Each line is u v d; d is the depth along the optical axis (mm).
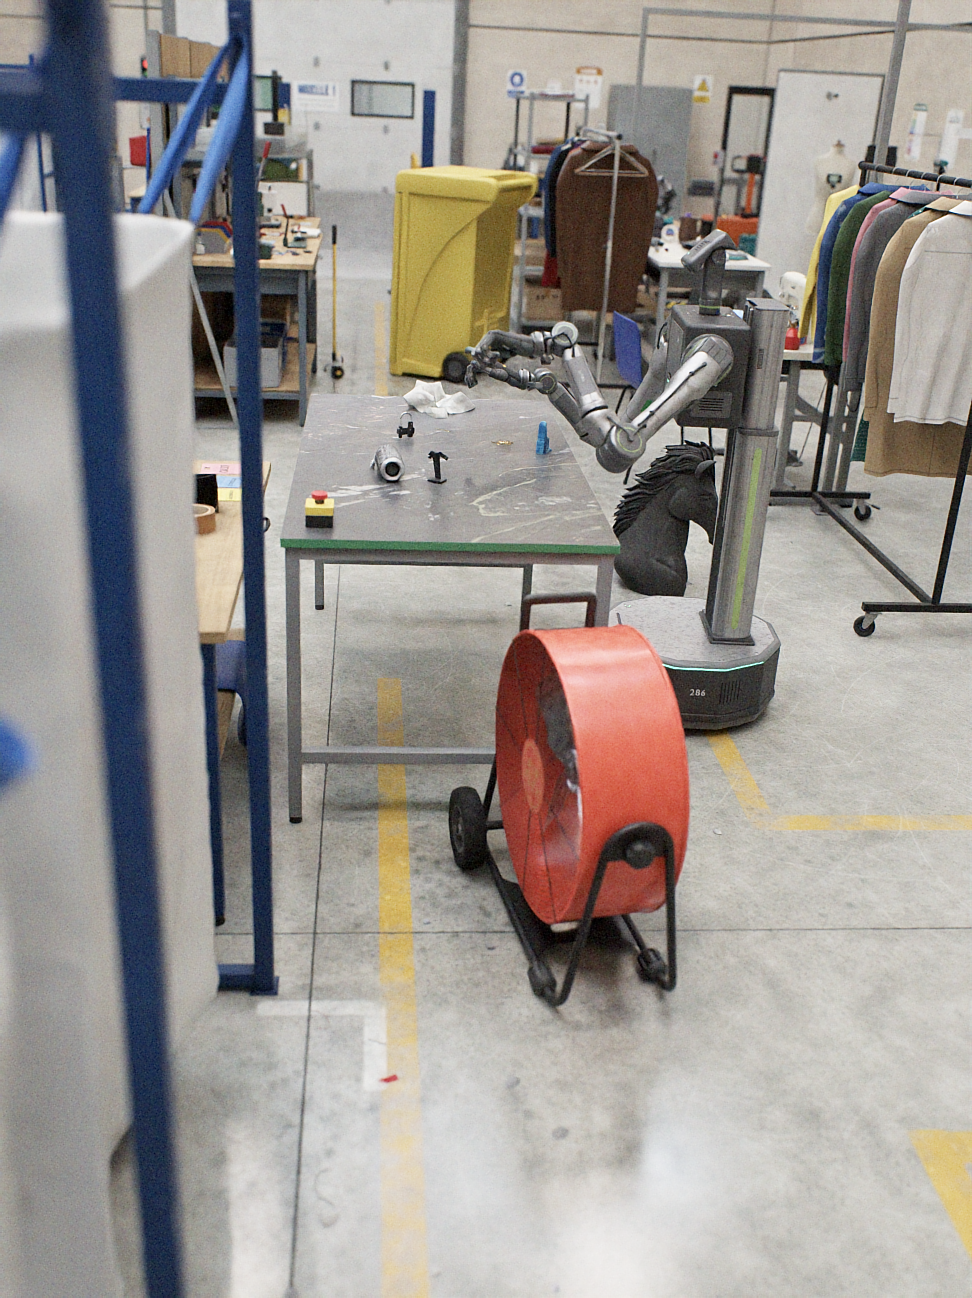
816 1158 2422
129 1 13623
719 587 3979
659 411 3360
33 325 1173
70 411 1241
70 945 1458
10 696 1297
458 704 4122
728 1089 2579
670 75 14335
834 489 6632
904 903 3212
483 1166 2365
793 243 11537
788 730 4065
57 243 2034
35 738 1324
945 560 4697
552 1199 2302
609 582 3205
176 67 6955
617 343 6605
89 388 996
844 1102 2561
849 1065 2661
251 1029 2674
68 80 909
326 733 3897
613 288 8079
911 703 4293
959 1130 2506
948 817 3613
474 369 3998
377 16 13777
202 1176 2312
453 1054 2634
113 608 1070
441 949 2952
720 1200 2318
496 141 14470
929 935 3092
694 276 7956
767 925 3098
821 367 6249
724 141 13364
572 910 2683
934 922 3143
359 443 3924
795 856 3388
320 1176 2325
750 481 3817
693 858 3355
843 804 3651
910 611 4770
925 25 8830
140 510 1504
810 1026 2767
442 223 8184
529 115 9602
